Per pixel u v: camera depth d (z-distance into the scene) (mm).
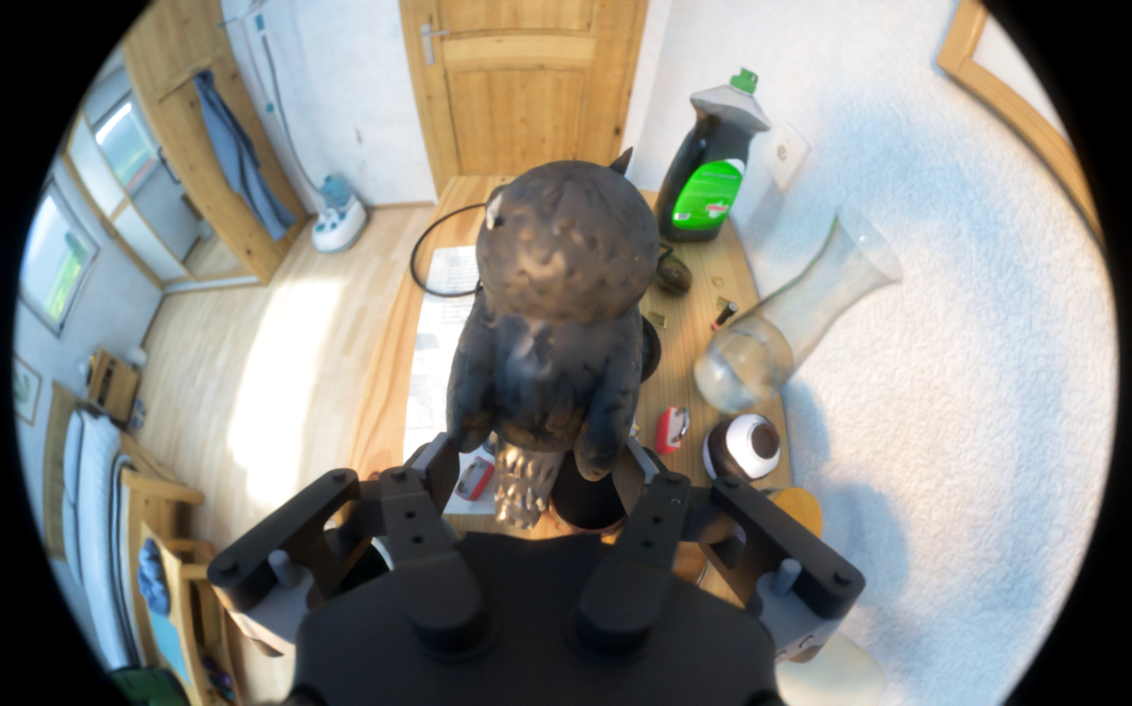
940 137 84
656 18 719
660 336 370
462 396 90
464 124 1220
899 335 181
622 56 891
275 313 1342
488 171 1488
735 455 261
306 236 1604
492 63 936
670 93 800
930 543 108
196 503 789
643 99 1090
